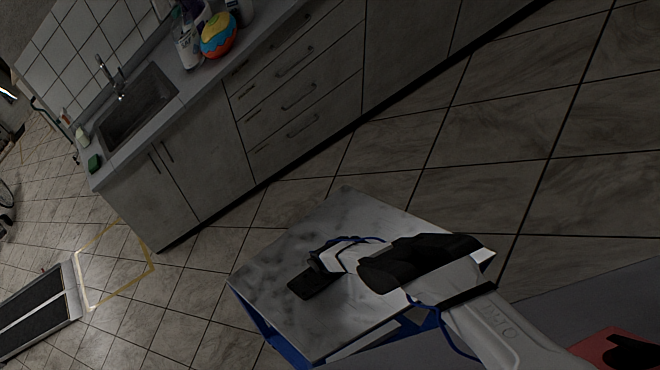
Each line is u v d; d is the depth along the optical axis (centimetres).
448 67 140.3
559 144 110.9
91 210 300.5
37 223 370.0
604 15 113.1
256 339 160.6
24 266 358.9
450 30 124.9
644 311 47.3
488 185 120.0
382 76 136.2
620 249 95.9
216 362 171.2
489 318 38.3
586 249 100.2
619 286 49.4
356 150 155.8
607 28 111.6
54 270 304.7
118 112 170.8
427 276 41.9
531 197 111.6
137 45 160.0
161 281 214.9
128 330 221.6
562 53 117.3
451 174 128.3
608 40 110.6
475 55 135.0
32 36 151.1
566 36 118.0
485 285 38.7
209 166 162.0
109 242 266.7
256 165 165.6
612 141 103.2
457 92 135.3
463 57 137.7
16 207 428.1
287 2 110.5
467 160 126.3
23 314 312.1
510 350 37.3
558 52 118.1
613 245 97.0
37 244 353.9
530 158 114.6
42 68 162.4
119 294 239.0
